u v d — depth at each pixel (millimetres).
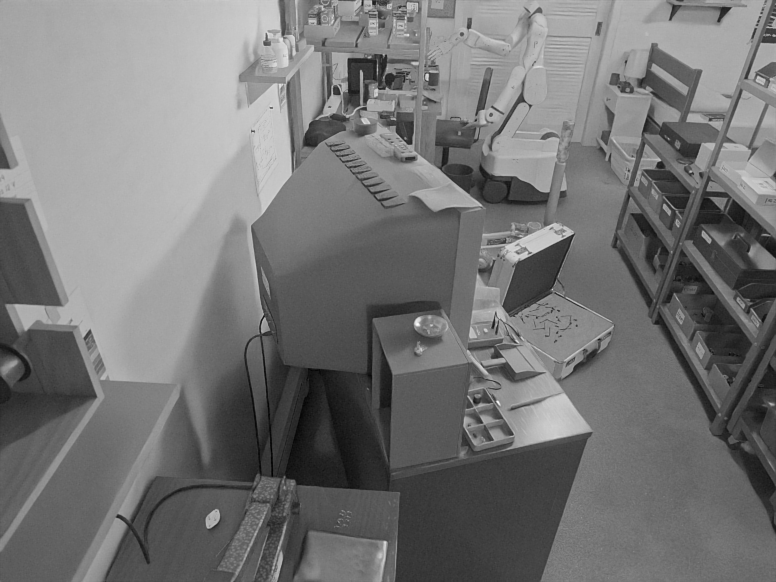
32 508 561
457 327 1363
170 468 1213
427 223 1178
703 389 2459
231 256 1547
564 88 5076
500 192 4114
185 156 1205
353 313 1321
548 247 2651
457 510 1364
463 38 3698
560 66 4975
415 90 3723
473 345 1551
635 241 3388
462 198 1232
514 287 2659
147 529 1019
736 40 4699
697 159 2870
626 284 3310
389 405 1351
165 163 1111
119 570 956
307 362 1426
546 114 5218
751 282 2345
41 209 747
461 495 1333
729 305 2294
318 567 952
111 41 895
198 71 1250
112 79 904
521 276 2638
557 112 5197
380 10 2363
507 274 2563
